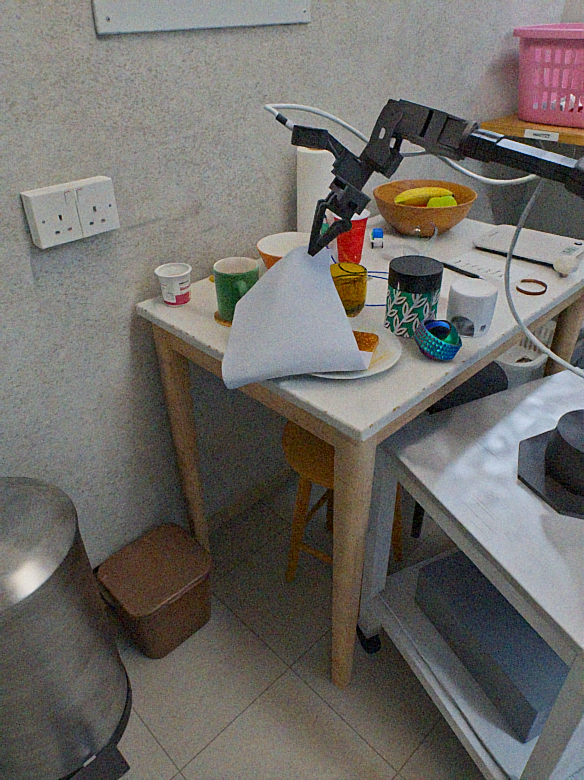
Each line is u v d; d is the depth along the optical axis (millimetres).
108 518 1344
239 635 1365
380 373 912
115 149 1008
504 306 1099
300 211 1281
